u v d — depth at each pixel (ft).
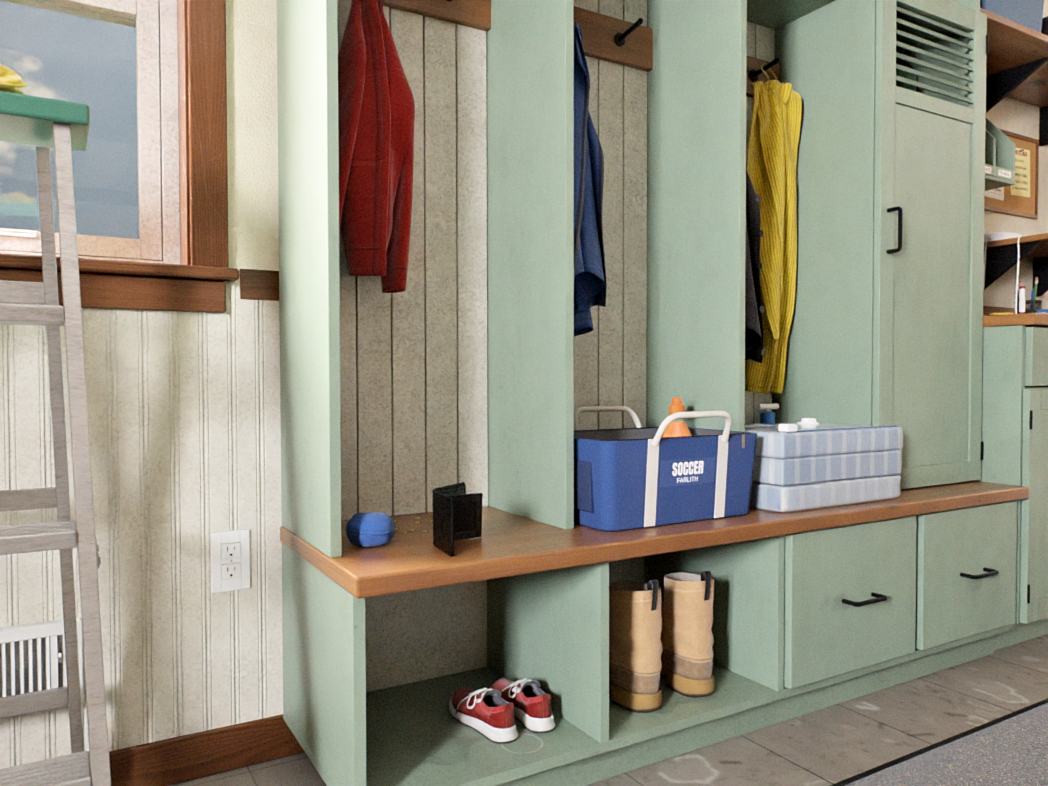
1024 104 9.330
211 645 4.820
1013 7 7.508
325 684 4.176
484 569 4.006
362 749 3.799
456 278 5.530
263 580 4.970
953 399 6.764
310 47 4.248
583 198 5.358
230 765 4.853
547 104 4.916
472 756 4.374
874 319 6.239
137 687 4.616
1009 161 8.232
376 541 4.251
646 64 6.243
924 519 5.980
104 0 4.769
